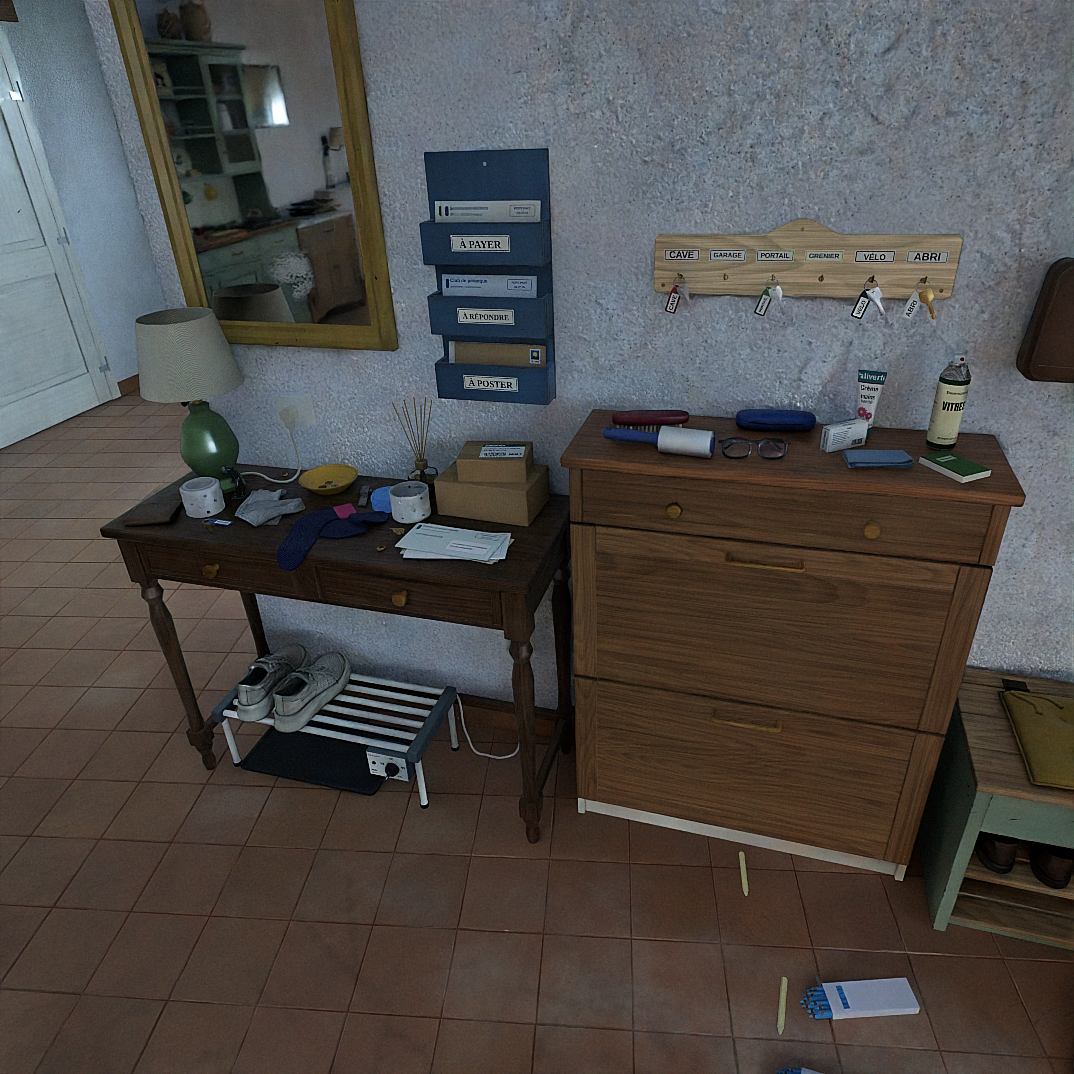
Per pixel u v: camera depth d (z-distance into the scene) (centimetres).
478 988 167.9
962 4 126.6
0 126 438.2
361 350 190.0
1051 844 155.0
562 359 175.9
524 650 168.7
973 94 131.7
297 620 242.6
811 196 146.0
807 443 155.2
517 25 146.7
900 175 140.3
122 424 487.8
